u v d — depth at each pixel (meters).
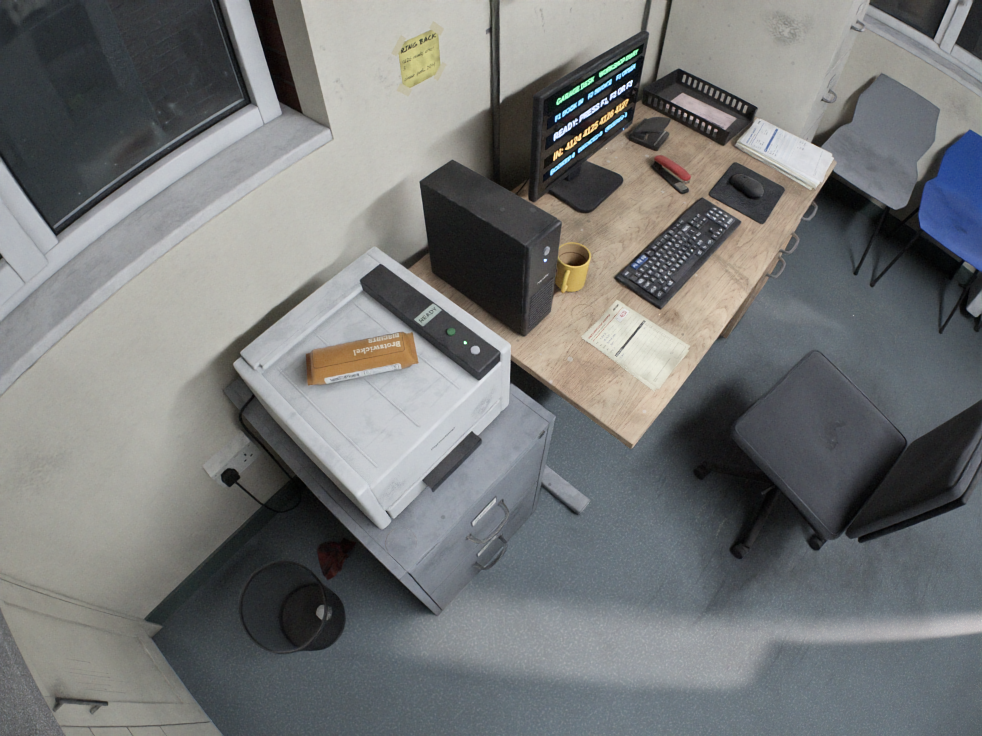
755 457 1.394
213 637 1.531
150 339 0.988
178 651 1.496
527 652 1.538
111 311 0.876
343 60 0.959
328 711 1.431
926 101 1.878
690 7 1.668
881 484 1.283
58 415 0.881
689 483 1.818
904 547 1.651
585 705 1.449
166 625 1.538
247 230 1.039
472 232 1.093
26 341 0.775
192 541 1.471
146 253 0.876
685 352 1.229
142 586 1.376
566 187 1.504
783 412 1.435
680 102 1.785
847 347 2.114
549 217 1.037
